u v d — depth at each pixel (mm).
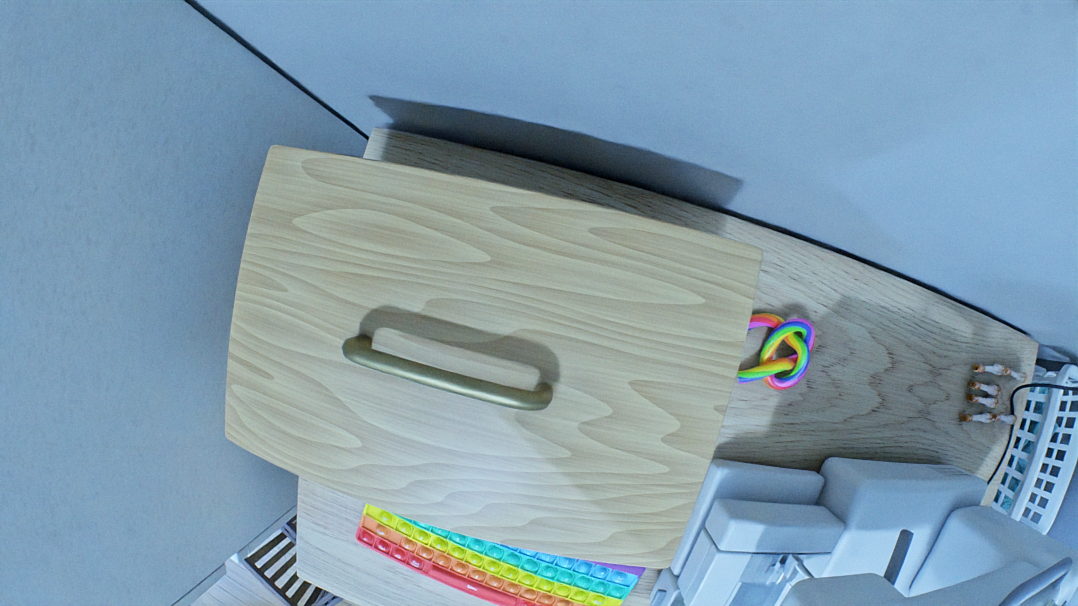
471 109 303
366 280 210
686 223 367
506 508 206
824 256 366
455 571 354
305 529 358
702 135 243
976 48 78
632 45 169
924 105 123
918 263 324
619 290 210
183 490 231
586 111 258
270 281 210
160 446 208
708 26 139
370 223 211
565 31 171
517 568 353
